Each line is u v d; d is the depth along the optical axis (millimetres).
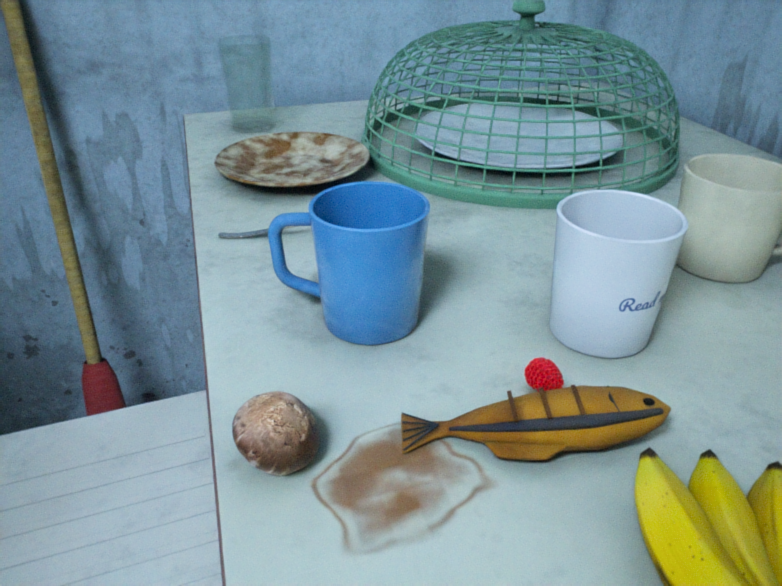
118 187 985
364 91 1020
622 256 386
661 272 397
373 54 996
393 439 367
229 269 535
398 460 353
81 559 655
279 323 468
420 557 302
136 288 1074
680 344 446
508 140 808
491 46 673
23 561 652
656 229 437
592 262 397
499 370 421
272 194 671
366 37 980
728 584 251
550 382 387
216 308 485
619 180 705
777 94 778
